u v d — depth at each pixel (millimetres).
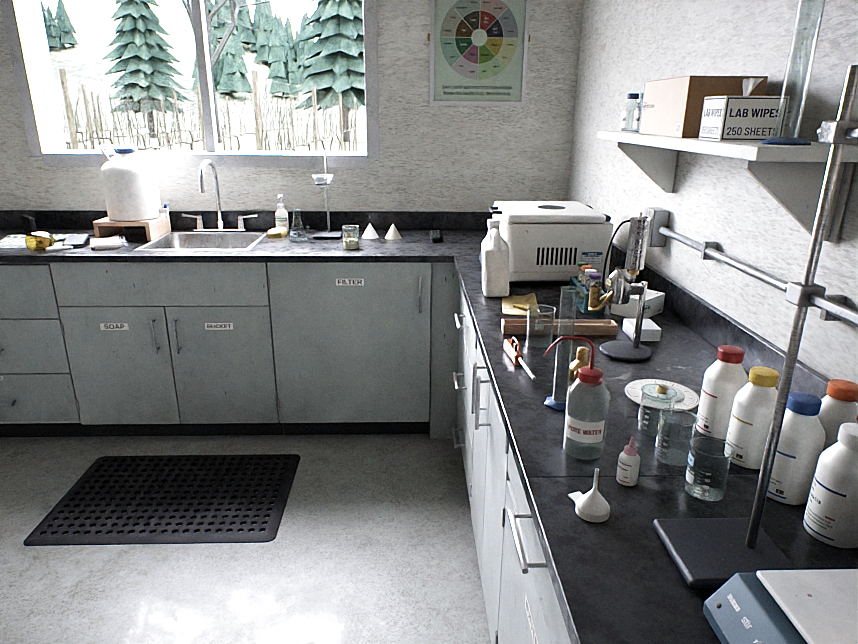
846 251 1140
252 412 2816
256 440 2887
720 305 1600
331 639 1804
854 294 1120
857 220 1112
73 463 2688
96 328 2660
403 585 2012
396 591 1986
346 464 2698
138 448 2811
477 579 2040
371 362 2753
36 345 2676
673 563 823
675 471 1035
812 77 1234
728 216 1559
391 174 3063
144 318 2652
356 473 2631
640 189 2148
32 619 1866
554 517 915
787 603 658
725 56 1571
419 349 2740
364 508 2400
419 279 2592
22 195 3039
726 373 1104
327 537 2235
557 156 3060
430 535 2250
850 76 634
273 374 2758
